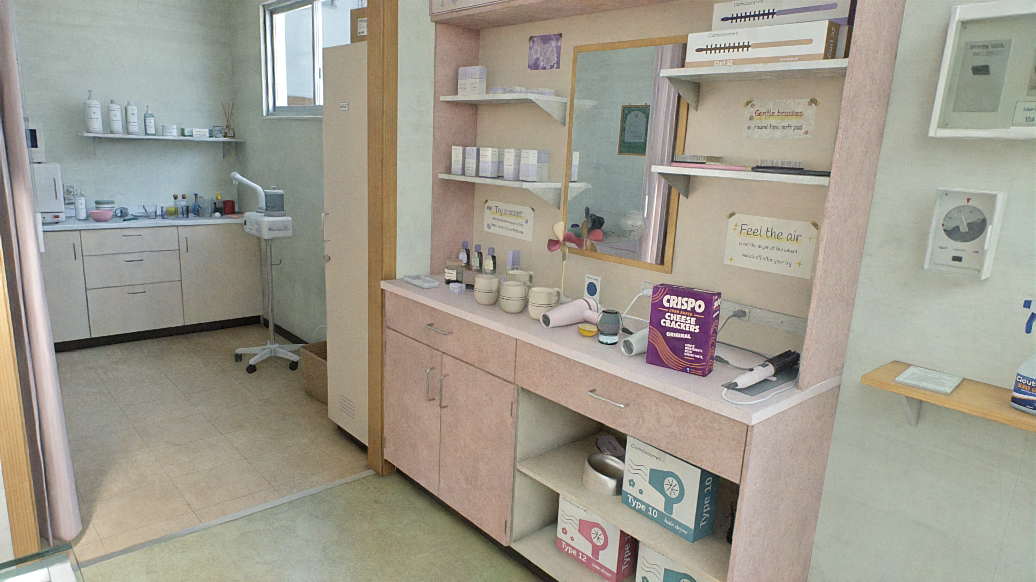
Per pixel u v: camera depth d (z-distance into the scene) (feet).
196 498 8.430
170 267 14.395
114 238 13.579
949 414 5.162
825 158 5.588
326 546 7.576
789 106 5.765
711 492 5.782
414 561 7.383
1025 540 4.882
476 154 8.334
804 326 5.829
